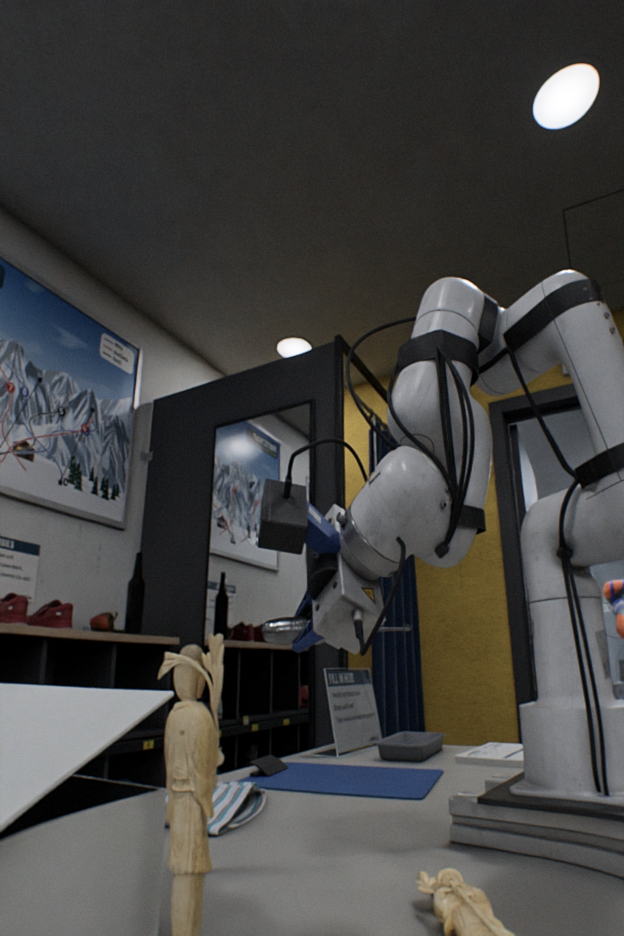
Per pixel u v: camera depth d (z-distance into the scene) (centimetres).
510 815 52.0
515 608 270.9
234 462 237.2
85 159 192.7
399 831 59.5
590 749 49.6
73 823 29.8
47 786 27.3
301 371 232.9
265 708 200.6
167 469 259.3
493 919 33.4
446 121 181.8
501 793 54.1
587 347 52.4
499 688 267.0
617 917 39.7
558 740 52.0
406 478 49.2
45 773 28.7
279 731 195.5
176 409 266.3
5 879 26.4
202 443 252.0
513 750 106.3
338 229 228.1
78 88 168.7
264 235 230.8
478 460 54.8
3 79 168.2
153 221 222.2
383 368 334.1
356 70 165.3
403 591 279.9
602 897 42.2
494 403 301.7
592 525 53.6
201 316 283.4
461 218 223.0
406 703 256.0
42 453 215.3
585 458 485.0
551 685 55.8
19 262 216.6
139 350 271.7
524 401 293.7
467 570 288.4
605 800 48.4
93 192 206.9
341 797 76.2
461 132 185.7
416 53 160.4
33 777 28.4
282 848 54.1
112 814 32.4
